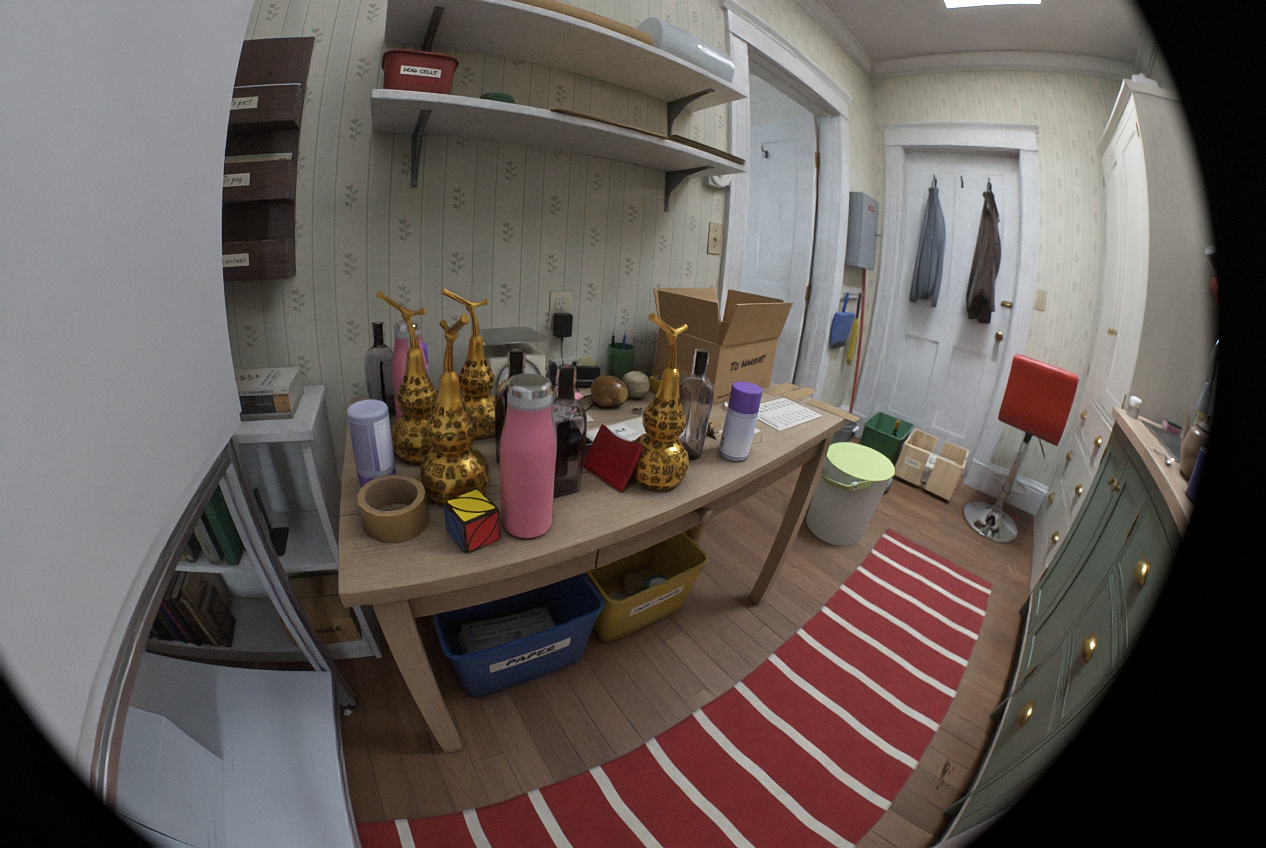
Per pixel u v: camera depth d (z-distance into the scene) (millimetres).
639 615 917
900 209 1812
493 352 872
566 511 524
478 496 465
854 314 1909
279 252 661
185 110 249
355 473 556
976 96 1135
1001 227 1232
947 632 590
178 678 314
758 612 971
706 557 983
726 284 1354
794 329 2014
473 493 470
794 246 1978
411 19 627
